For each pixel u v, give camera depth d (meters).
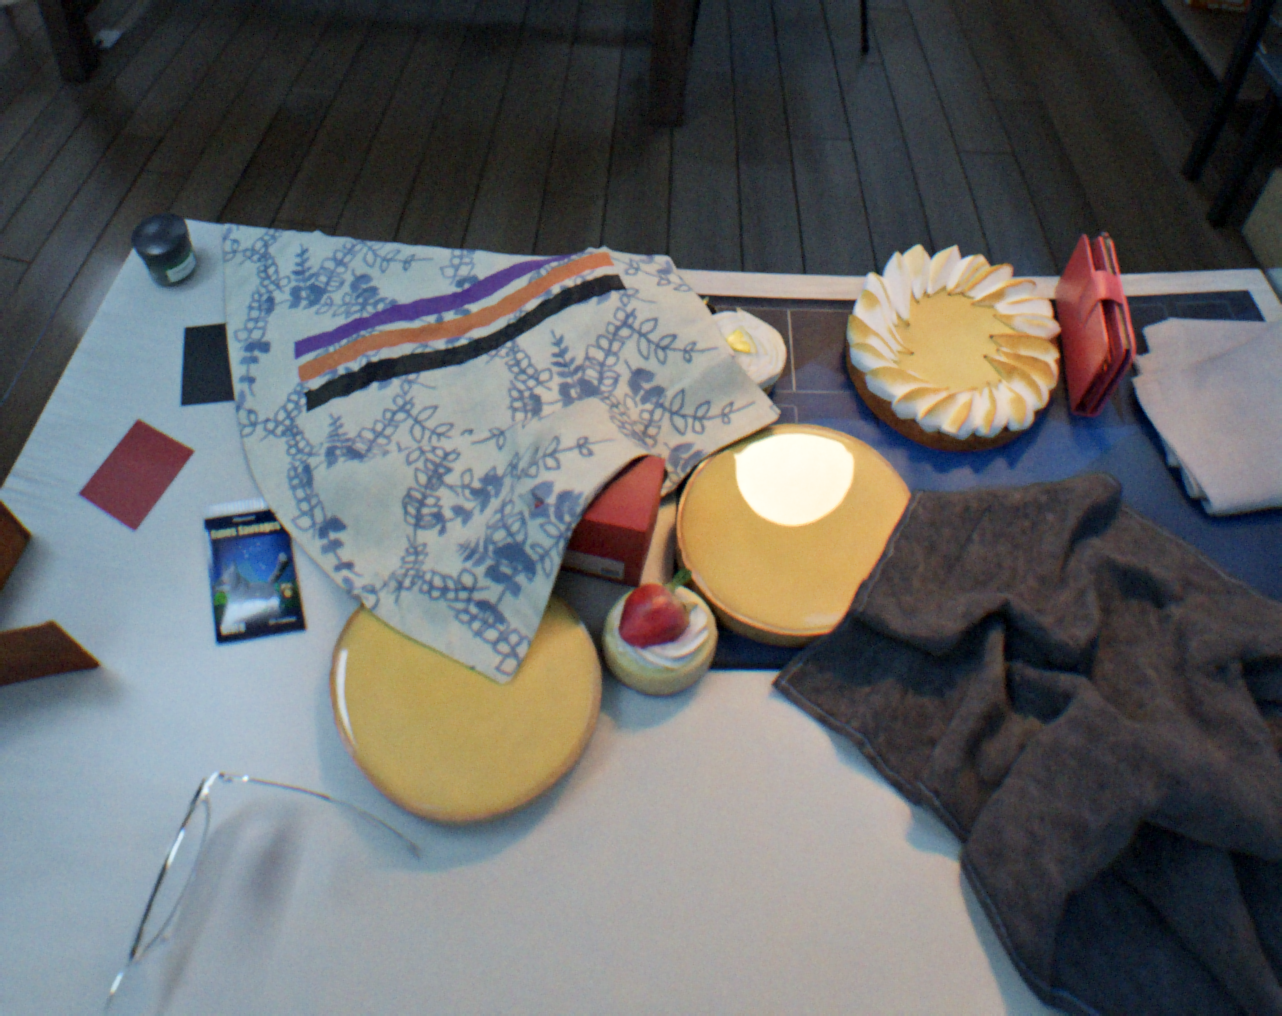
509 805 0.421
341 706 0.466
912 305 0.768
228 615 0.530
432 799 0.422
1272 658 0.465
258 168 2.048
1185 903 0.395
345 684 0.479
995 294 0.757
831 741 0.467
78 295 1.683
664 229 1.902
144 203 1.931
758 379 0.692
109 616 0.521
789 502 0.601
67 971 0.392
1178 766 0.396
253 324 0.768
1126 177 1.998
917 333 0.740
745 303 0.802
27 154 2.051
